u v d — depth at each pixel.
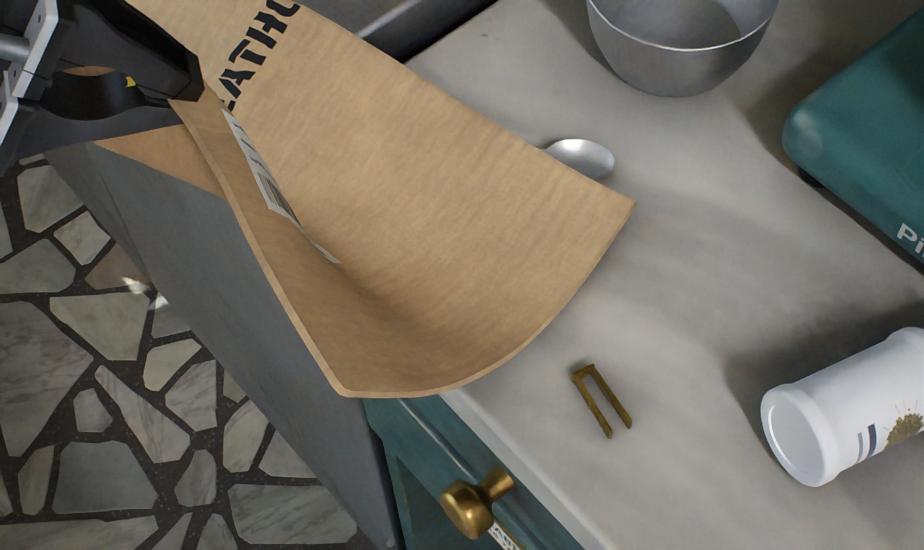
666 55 0.580
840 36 0.642
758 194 0.592
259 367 1.207
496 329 0.544
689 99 0.623
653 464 0.521
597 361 0.547
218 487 1.442
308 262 0.495
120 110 0.496
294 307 0.458
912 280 0.564
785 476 0.517
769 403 0.502
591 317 0.559
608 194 0.578
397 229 0.583
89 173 1.345
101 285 1.591
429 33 0.672
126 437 1.479
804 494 0.512
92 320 1.564
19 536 1.417
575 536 0.530
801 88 0.625
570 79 0.632
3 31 0.445
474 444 0.654
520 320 0.549
